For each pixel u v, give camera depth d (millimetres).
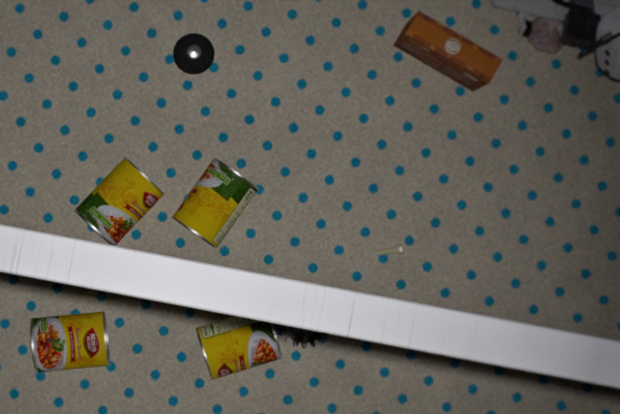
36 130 2452
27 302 2448
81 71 2454
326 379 2446
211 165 2398
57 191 2451
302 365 2447
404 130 2453
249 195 2393
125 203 2376
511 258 2449
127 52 2454
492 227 2450
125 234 2406
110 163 2452
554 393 2446
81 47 2454
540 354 1354
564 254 2450
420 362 2447
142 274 1355
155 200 2399
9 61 2454
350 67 2454
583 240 2450
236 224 2450
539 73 2454
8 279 2449
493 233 2450
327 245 2450
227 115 2453
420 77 2454
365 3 2456
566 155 2452
